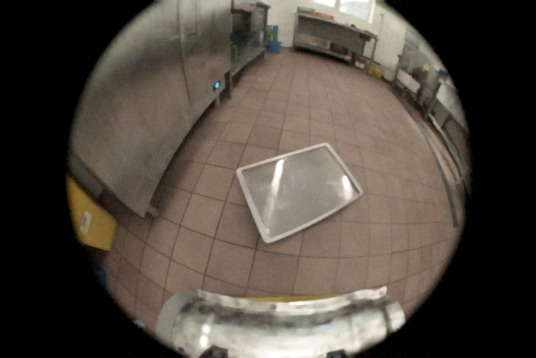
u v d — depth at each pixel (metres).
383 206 0.621
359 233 0.550
